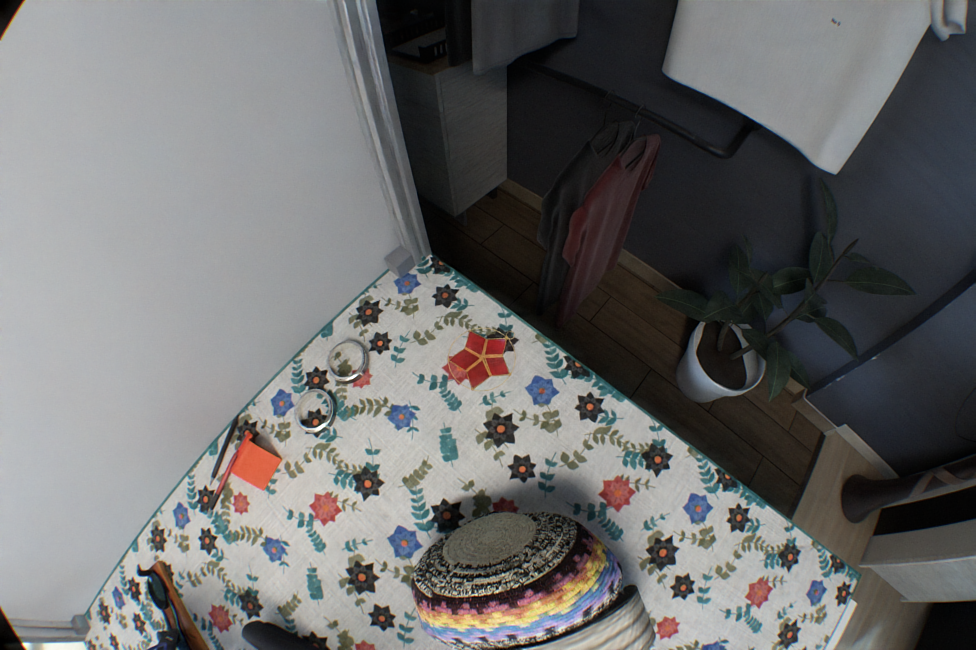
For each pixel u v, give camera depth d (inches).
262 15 9.80
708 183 43.14
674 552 18.46
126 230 10.26
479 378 23.57
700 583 17.42
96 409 11.74
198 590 15.81
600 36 37.70
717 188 42.65
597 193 34.65
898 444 40.36
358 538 18.83
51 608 8.25
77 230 8.11
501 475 20.86
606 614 12.40
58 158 6.06
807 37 18.22
